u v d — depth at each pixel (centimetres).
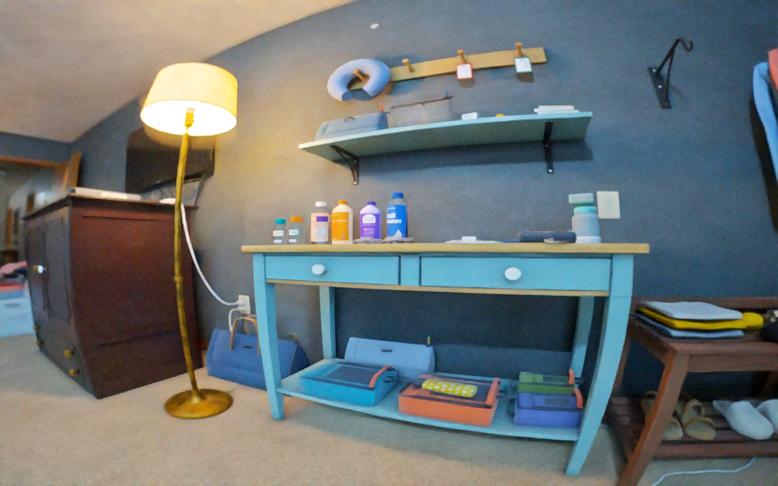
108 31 115.4
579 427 61.6
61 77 148.7
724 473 43.4
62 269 94.9
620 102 82.8
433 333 114.8
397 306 120.1
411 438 85.8
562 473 60.5
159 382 117.7
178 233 98.8
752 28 54.2
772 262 65.0
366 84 110.0
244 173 149.6
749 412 48.1
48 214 104.3
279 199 140.6
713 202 73.5
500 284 66.5
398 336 120.4
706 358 44.0
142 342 114.8
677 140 76.4
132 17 108.9
